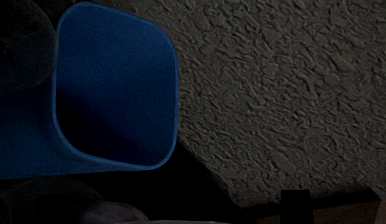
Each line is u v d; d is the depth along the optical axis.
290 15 0.525
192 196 0.580
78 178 0.529
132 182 0.552
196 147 0.654
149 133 0.451
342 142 0.593
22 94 0.421
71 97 0.489
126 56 0.463
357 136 0.583
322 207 0.654
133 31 0.449
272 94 0.582
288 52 0.548
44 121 0.405
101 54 0.468
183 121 0.636
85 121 0.482
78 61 0.476
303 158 0.619
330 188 0.634
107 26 0.444
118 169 0.427
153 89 0.455
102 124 0.473
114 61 0.467
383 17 0.502
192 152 0.660
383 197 0.620
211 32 0.559
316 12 0.516
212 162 0.660
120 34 0.452
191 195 0.579
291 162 0.627
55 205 0.153
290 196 0.153
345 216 0.607
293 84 0.568
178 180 0.575
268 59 0.559
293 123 0.596
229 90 0.594
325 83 0.557
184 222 0.125
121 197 0.546
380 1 0.494
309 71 0.554
